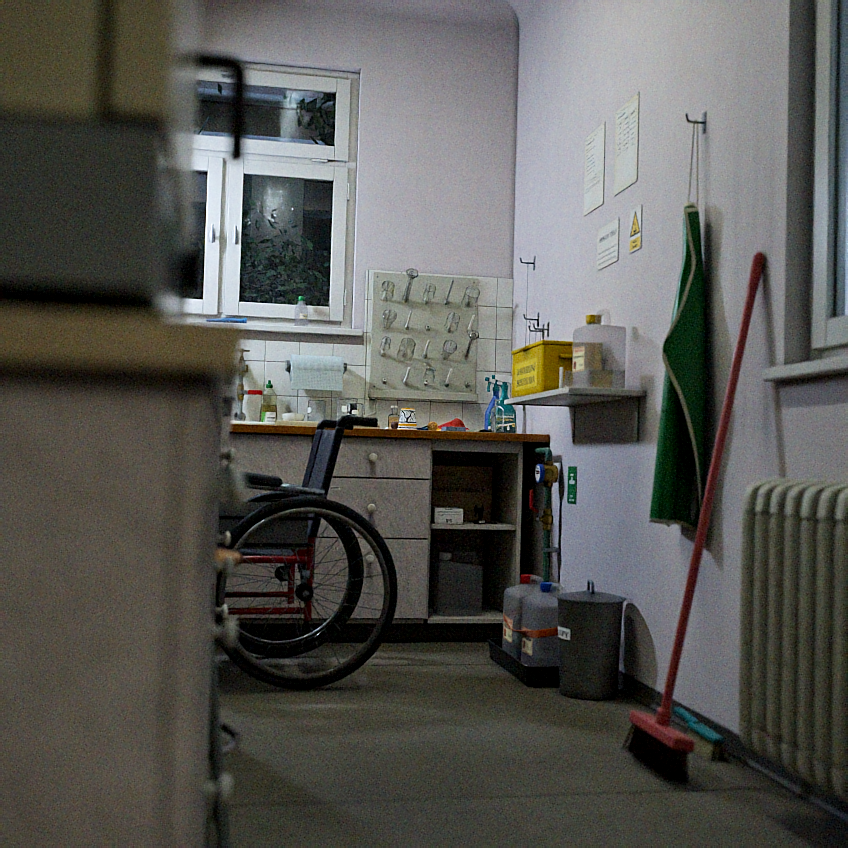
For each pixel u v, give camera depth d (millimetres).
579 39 4162
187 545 638
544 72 4623
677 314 2914
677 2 3241
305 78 4912
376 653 4029
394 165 4932
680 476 3042
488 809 2244
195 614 638
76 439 627
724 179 2888
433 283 4928
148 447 634
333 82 4936
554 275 4377
